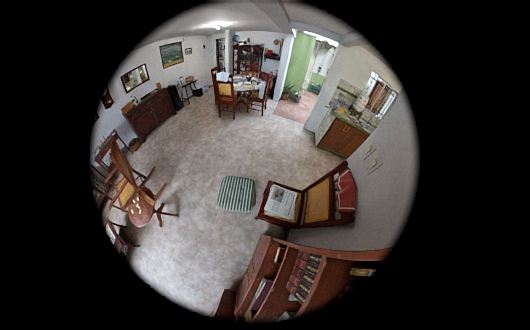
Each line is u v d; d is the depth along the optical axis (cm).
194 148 191.8
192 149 190.0
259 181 164.1
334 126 164.3
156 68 156.0
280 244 65.6
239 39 237.1
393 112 24.8
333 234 49.0
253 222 128.5
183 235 106.3
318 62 345.3
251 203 94.9
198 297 55.0
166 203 126.9
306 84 460.4
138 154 170.0
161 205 116.6
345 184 52.6
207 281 74.6
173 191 139.6
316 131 241.6
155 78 171.3
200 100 313.1
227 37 207.5
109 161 111.0
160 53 135.6
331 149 203.0
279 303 22.2
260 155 193.8
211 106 288.3
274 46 233.7
